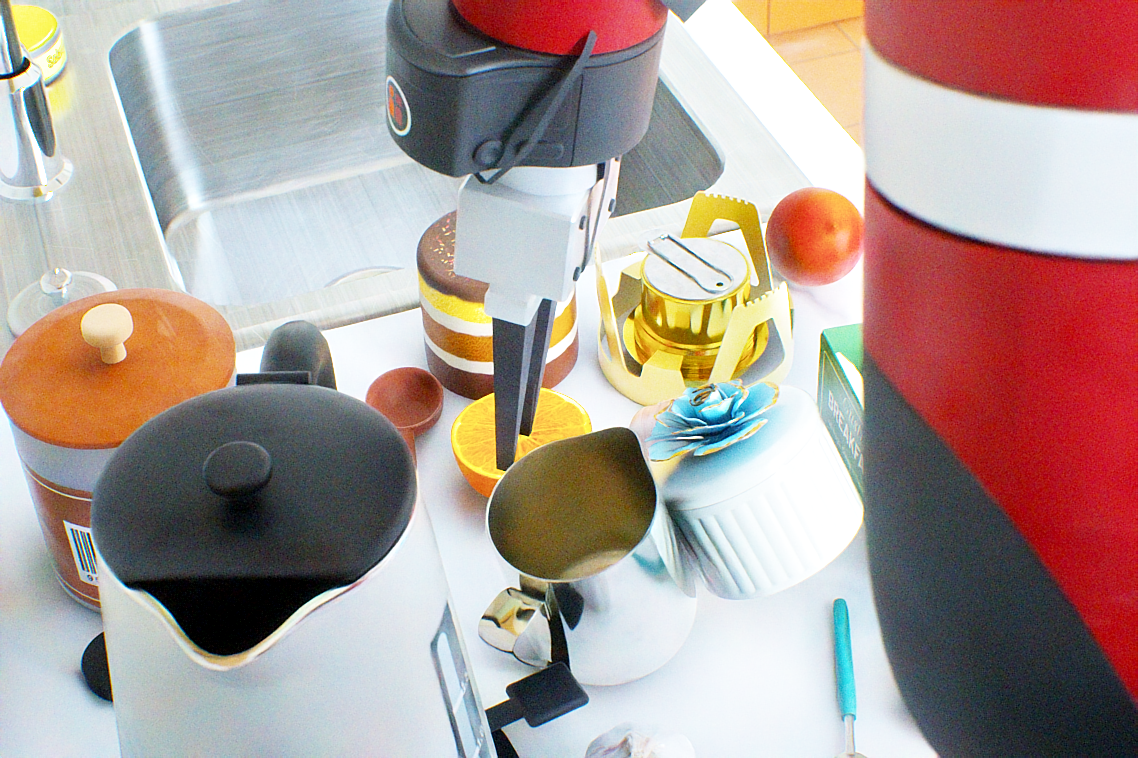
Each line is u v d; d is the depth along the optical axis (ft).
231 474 2.140
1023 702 1.414
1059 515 1.331
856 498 2.951
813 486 2.857
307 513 2.177
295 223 4.825
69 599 3.116
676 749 2.654
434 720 2.337
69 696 2.955
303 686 2.168
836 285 3.622
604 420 3.371
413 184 4.924
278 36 4.705
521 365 2.661
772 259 3.547
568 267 2.486
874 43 1.326
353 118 4.899
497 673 2.943
